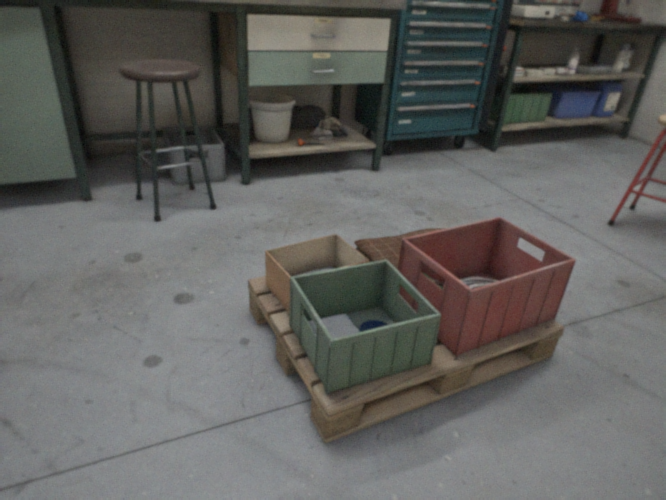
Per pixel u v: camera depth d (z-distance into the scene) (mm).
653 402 1388
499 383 1415
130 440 1172
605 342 1610
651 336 1653
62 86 2017
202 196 2407
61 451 1135
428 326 1206
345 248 1585
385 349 1182
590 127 4076
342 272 1358
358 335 1114
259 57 2268
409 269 1428
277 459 1152
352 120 3377
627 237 2304
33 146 2071
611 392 1412
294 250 1552
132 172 2617
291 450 1176
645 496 1128
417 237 1443
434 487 1114
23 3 1841
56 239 1963
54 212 2163
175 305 1638
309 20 2280
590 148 3543
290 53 2318
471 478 1140
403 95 2877
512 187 2773
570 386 1423
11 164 2070
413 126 3011
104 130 2768
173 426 1215
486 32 2900
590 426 1297
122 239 1995
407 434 1238
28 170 2107
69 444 1152
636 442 1261
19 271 1753
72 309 1586
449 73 2933
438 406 1325
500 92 3305
